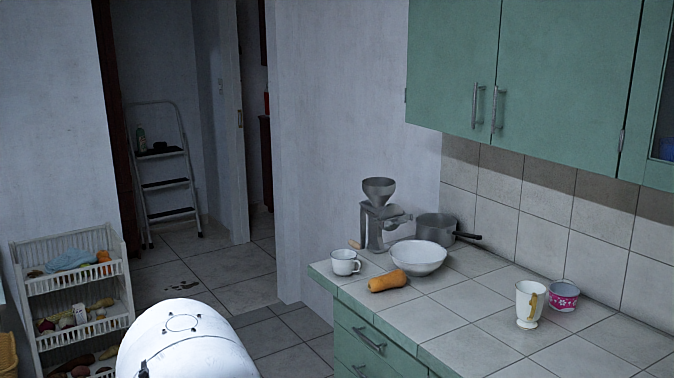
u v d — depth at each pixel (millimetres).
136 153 4302
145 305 3581
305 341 3193
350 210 2937
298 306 3554
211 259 4200
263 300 3628
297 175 3359
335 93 2859
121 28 4102
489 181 2083
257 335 3253
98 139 2712
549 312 1735
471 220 2197
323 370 2944
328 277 1962
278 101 3174
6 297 2675
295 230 3458
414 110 1881
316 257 3343
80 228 2774
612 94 1297
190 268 4064
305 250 3446
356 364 1975
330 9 2763
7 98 2467
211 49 4132
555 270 1906
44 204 2658
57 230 2719
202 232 4684
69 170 2678
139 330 410
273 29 3073
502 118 1577
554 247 1893
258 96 4815
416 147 2409
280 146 3253
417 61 1826
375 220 2045
